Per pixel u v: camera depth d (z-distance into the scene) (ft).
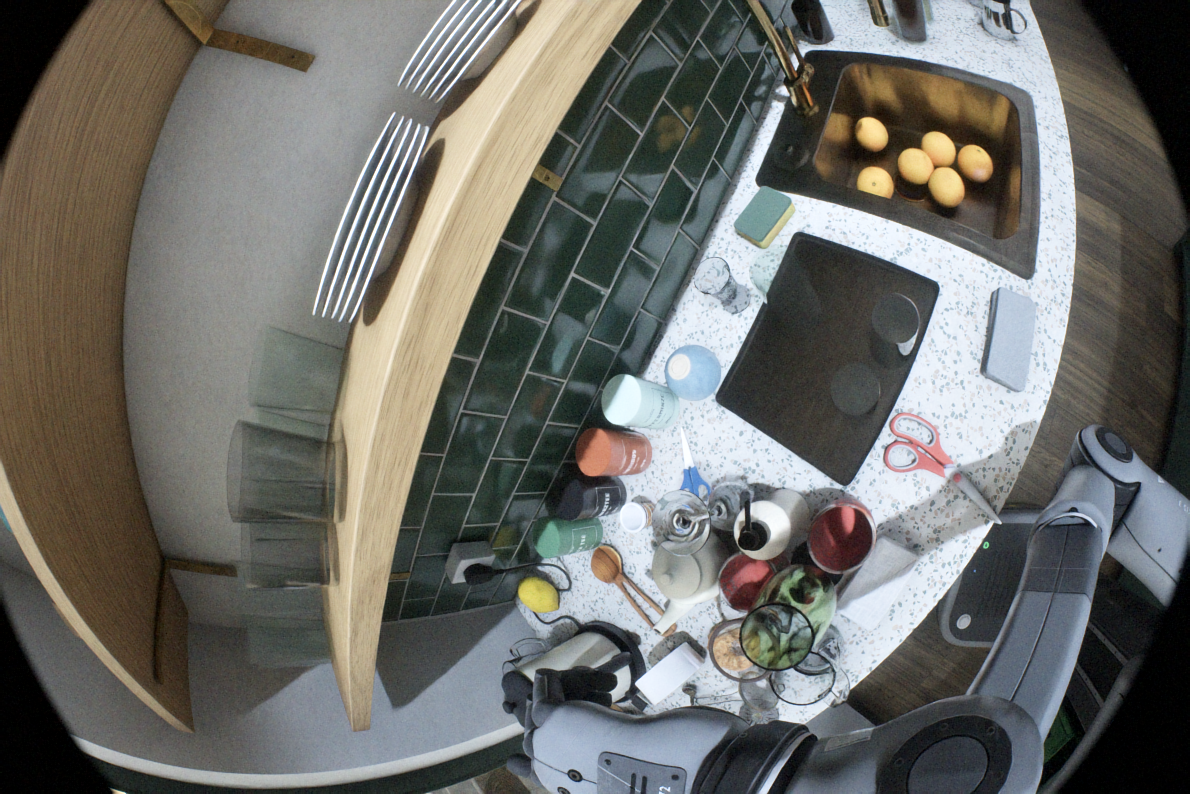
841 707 2.240
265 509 1.106
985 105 0.683
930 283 1.021
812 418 1.381
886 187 1.426
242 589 1.107
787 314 1.536
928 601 0.805
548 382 1.746
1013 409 0.702
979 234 0.824
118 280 0.391
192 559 0.870
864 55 1.140
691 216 1.784
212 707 0.565
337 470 0.844
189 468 0.808
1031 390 0.638
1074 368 1.266
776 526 1.045
